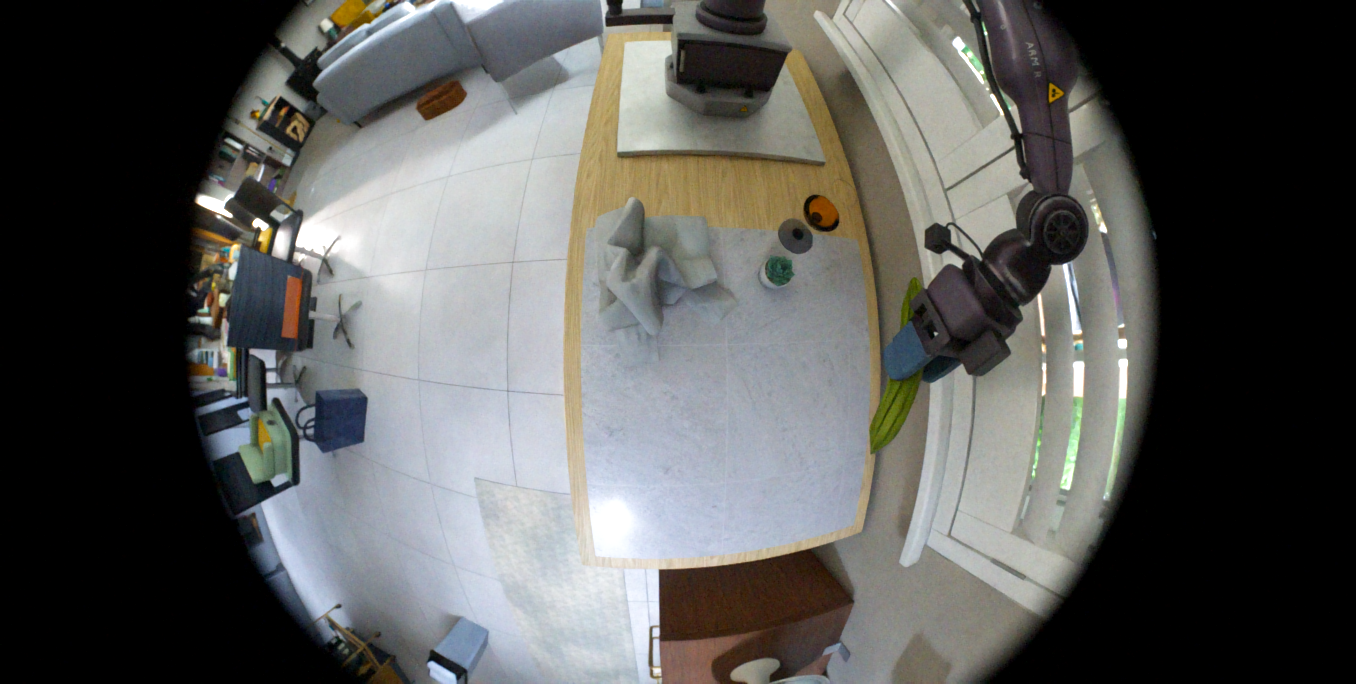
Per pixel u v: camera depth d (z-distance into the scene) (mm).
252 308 360
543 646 893
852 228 493
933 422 298
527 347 1175
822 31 470
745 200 488
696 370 444
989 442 210
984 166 211
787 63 562
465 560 978
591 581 1016
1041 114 50
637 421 429
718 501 415
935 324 159
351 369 1084
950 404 294
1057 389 125
